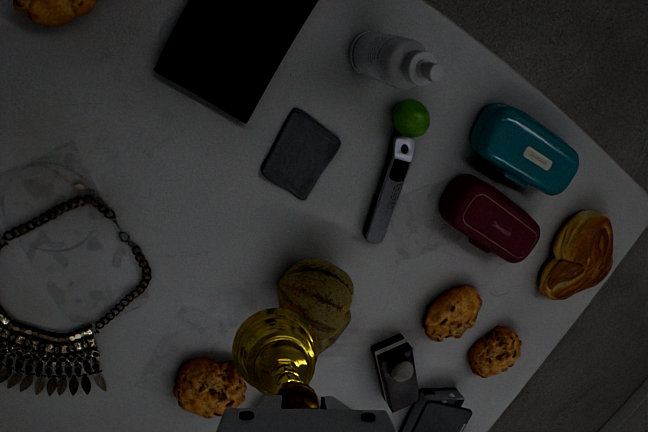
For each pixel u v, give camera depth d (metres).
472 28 1.176
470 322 0.700
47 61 0.330
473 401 0.905
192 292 0.542
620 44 1.318
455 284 0.679
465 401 0.895
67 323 0.508
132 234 0.469
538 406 2.758
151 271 0.505
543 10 1.180
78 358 0.541
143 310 0.534
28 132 0.364
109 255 0.475
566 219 0.662
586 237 0.643
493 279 0.698
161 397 0.632
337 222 0.545
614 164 0.617
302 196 0.501
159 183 0.443
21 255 0.437
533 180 0.547
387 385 0.719
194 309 0.558
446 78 0.463
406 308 0.679
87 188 0.415
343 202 0.530
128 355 0.568
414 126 0.458
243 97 0.405
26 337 0.494
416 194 0.554
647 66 1.404
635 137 1.622
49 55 0.327
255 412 0.188
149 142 0.413
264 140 0.451
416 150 0.513
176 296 0.538
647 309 2.472
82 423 0.612
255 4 0.351
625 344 2.640
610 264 0.703
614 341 2.573
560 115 0.536
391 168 0.502
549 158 0.528
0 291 0.453
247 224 0.508
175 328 0.567
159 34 0.351
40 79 0.338
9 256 0.433
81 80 0.353
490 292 0.715
